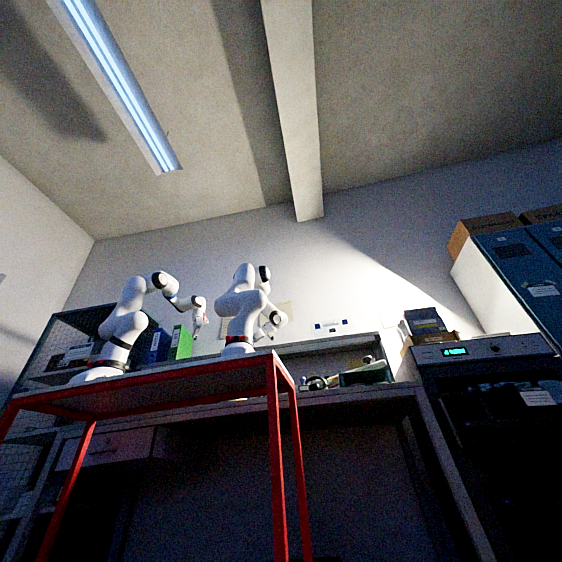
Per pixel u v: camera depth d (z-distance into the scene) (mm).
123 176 2977
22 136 2647
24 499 1667
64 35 2127
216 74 2318
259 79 2359
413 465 1627
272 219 3212
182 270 3026
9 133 2627
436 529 1477
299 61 1953
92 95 2405
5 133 2627
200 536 1693
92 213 3334
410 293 2305
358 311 2304
